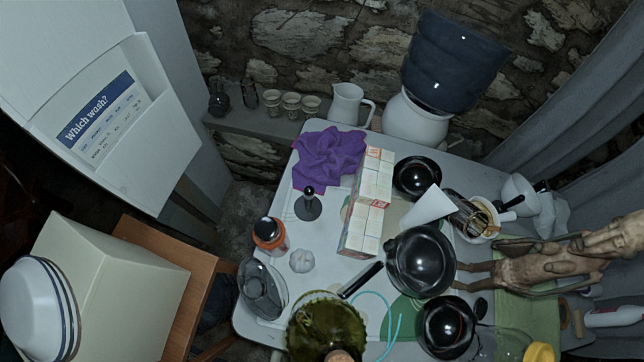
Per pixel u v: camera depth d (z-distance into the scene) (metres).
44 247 0.147
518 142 0.703
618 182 0.391
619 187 0.374
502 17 0.417
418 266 0.365
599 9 0.218
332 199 0.459
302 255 0.341
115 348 0.166
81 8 0.144
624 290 0.259
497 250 0.407
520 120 0.695
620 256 0.091
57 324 0.094
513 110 0.669
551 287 0.321
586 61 0.328
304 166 0.471
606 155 0.562
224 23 0.682
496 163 0.842
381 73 0.747
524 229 0.450
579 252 0.137
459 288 0.354
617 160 0.396
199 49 0.816
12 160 1.094
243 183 1.295
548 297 0.312
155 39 0.455
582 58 0.359
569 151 0.539
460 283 0.360
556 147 0.591
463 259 0.400
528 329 0.286
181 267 0.378
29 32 0.089
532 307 0.314
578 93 0.401
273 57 0.801
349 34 0.652
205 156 0.927
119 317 0.183
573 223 0.471
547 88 0.525
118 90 0.311
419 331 0.272
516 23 0.416
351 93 0.705
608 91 0.294
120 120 0.331
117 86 0.307
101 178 0.259
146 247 0.387
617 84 0.286
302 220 0.421
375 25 0.594
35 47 0.106
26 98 0.117
